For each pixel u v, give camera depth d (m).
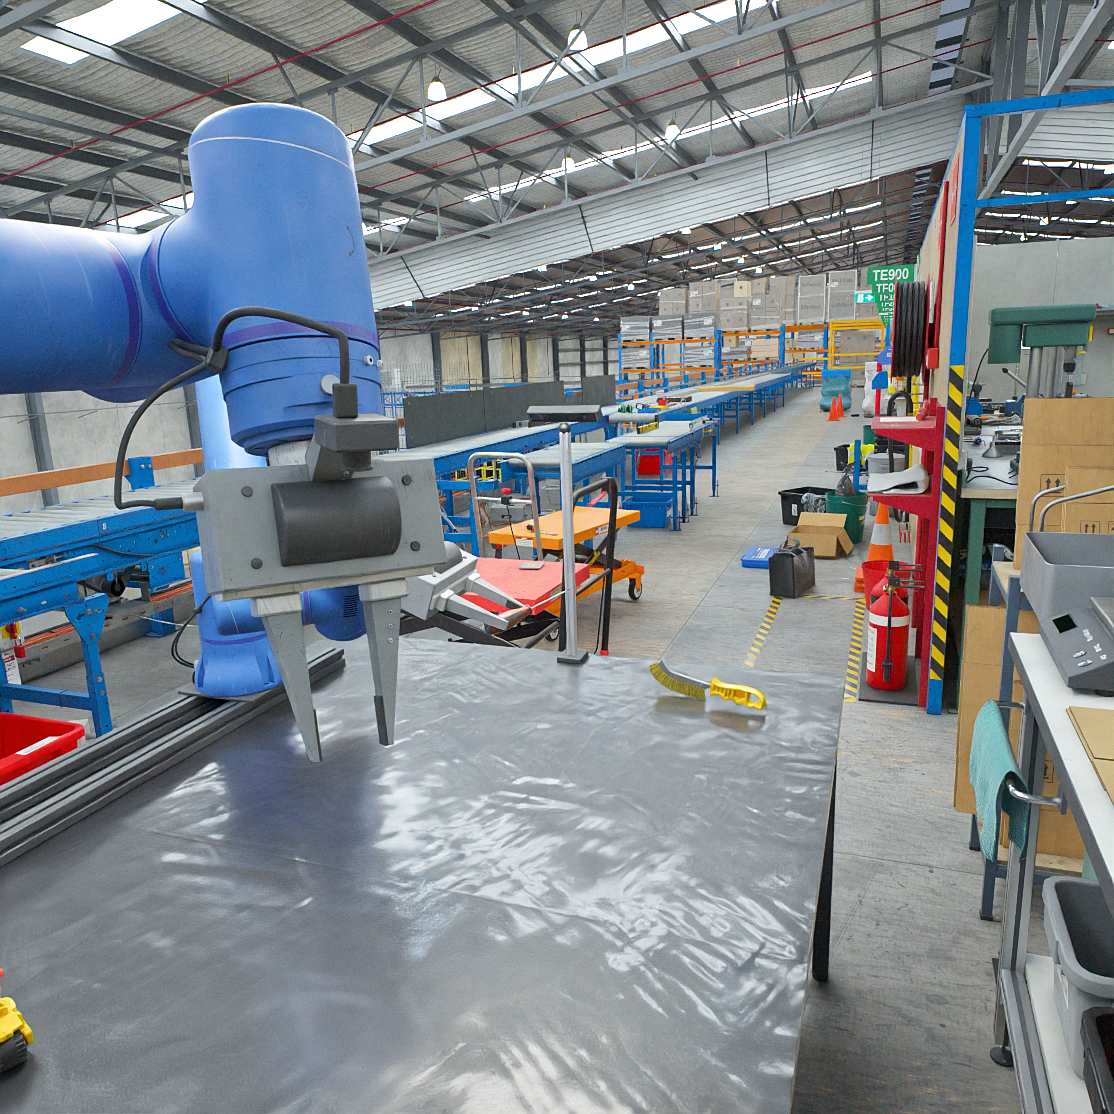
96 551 3.639
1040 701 1.311
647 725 1.668
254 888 1.193
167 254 0.533
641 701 1.784
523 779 1.473
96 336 0.517
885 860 2.474
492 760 1.547
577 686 1.878
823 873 1.948
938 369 3.841
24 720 2.957
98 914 1.149
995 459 3.983
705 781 1.443
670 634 4.523
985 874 2.177
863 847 2.542
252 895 1.178
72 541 3.496
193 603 5.168
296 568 0.509
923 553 3.935
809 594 5.160
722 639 4.415
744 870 1.193
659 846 1.258
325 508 0.498
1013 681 2.202
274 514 0.505
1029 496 2.196
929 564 3.372
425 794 1.435
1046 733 1.232
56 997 0.998
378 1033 0.927
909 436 3.294
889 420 3.652
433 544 0.552
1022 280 7.083
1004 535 4.773
